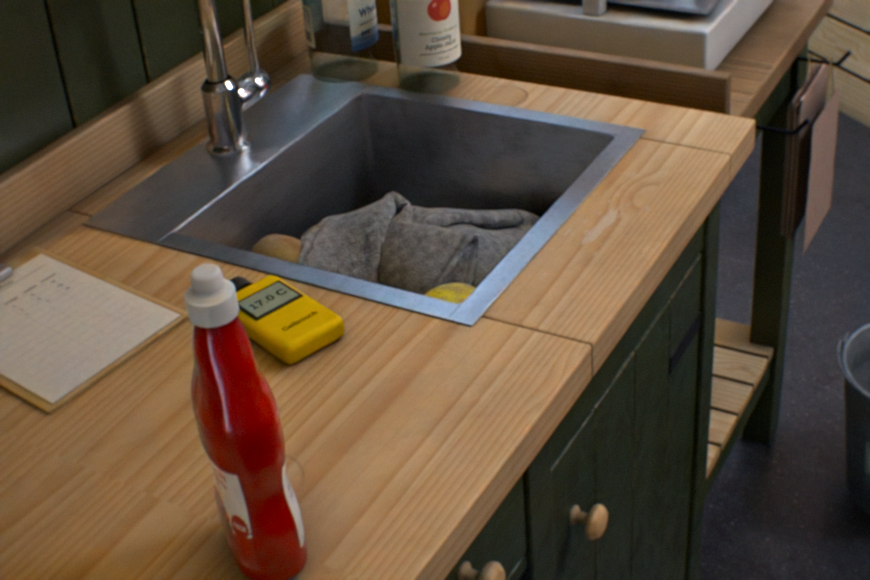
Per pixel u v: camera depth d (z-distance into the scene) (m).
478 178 1.419
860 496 2.000
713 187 1.209
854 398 1.905
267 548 0.769
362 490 0.864
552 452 1.061
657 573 1.480
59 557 0.827
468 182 1.429
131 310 1.083
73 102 1.274
